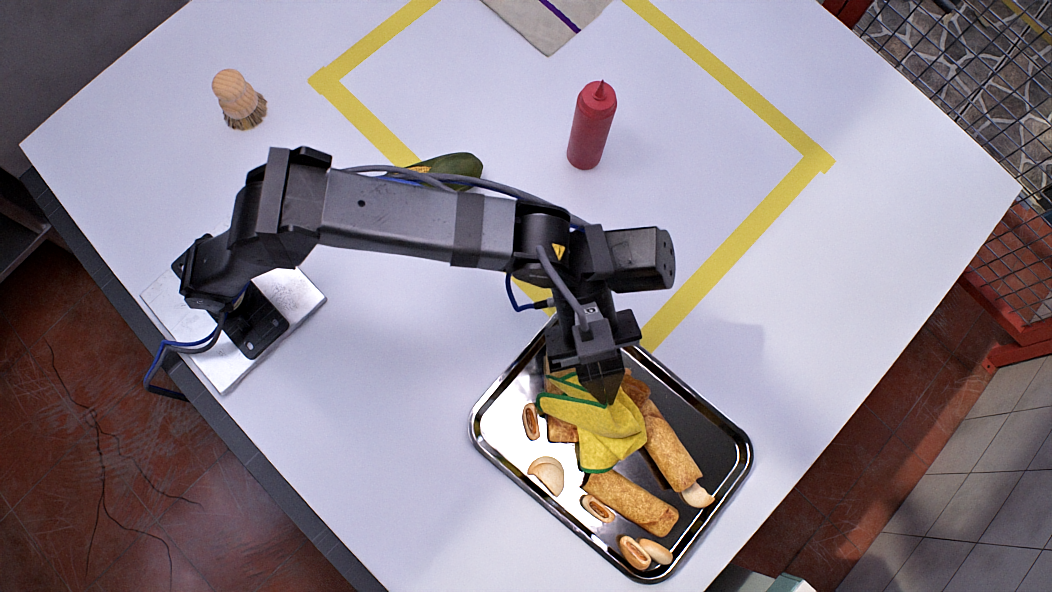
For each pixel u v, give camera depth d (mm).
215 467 1669
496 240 625
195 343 907
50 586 1561
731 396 976
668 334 993
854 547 1711
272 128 1039
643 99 1087
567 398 860
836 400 983
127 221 988
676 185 1053
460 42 1094
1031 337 1652
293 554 1630
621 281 695
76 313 1741
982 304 1717
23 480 1622
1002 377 1797
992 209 1079
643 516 889
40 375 1693
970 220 1071
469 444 939
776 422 971
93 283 1765
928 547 1480
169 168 1013
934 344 1861
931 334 1868
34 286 1751
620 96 1086
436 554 900
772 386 983
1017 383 1699
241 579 1606
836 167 1078
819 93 1111
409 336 971
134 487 1641
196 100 1044
